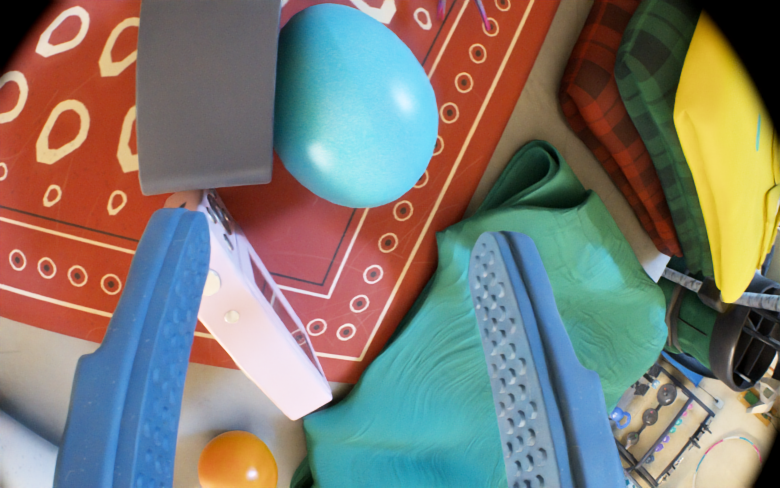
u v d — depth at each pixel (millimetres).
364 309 209
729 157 106
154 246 61
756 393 1918
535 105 187
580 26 169
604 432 52
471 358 238
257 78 81
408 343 220
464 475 292
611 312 254
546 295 69
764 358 478
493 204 200
